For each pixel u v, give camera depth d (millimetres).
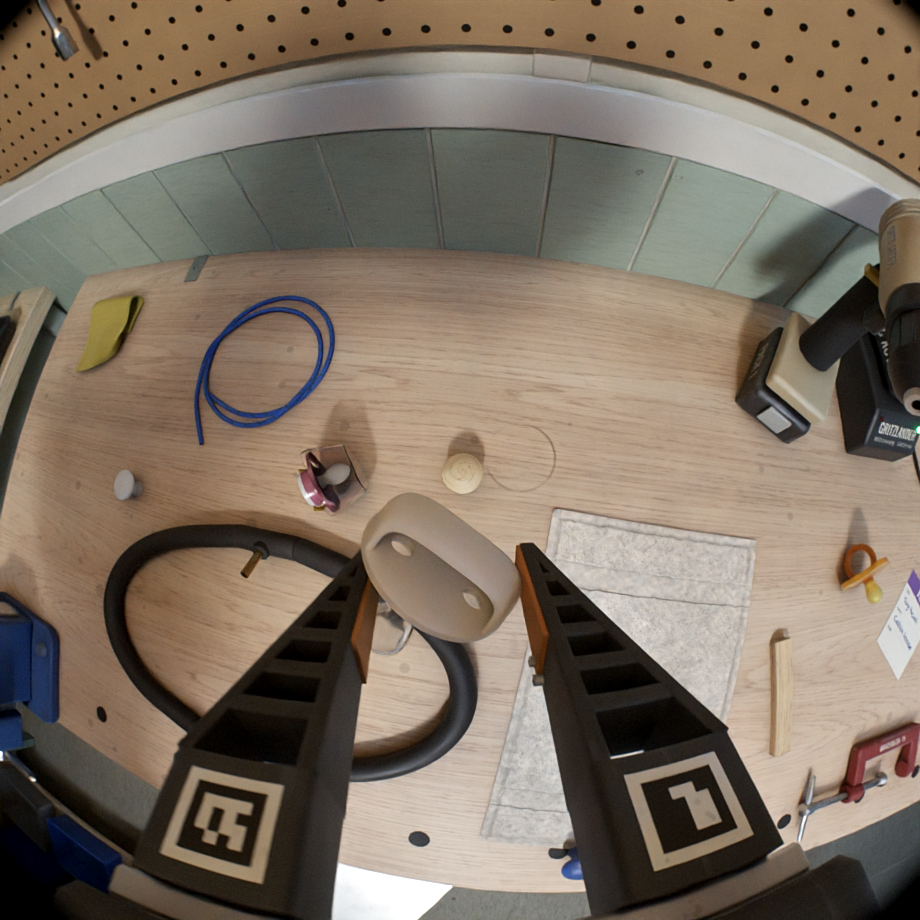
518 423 352
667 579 306
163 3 122
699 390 355
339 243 414
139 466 355
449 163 302
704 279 380
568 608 86
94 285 445
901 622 269
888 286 159
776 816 227
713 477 331
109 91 176
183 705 280
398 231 391
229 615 311
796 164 214
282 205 357
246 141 272
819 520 312
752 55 141
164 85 188
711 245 332
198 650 301
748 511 320
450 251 410
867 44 93
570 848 239
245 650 302
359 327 386
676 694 58
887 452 302
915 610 270
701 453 337
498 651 299
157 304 417
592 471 337
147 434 365
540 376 363
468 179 317
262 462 350
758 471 330
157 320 409
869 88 118
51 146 206
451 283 397
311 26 166
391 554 94
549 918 796
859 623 278
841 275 303
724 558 308
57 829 628
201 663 298
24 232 332
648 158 262
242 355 385
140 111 222
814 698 262
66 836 651
